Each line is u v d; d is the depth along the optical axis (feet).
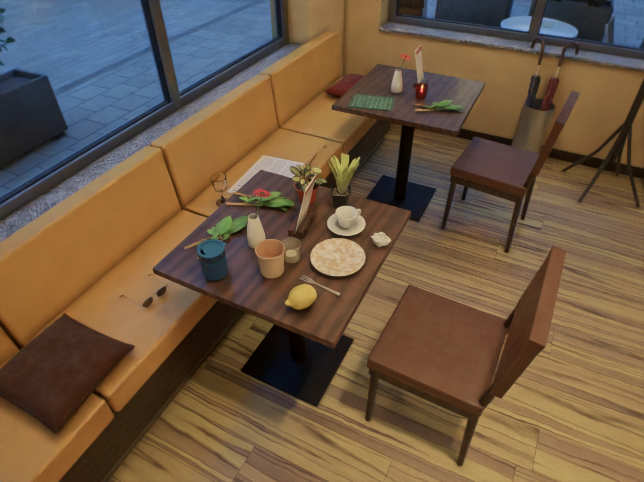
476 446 5.975
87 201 5.865
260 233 5.223
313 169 5.725
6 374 4.830
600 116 10.272
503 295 7.962
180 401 6.540
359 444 6.034
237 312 7.286
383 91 8.626
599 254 8.700
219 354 7.140
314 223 5.680
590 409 6.320
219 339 7.283
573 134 10.793
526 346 3.932
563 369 6.820
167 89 7.724
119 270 6.432
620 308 7.684
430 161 11.301
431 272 8.416
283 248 4.920
